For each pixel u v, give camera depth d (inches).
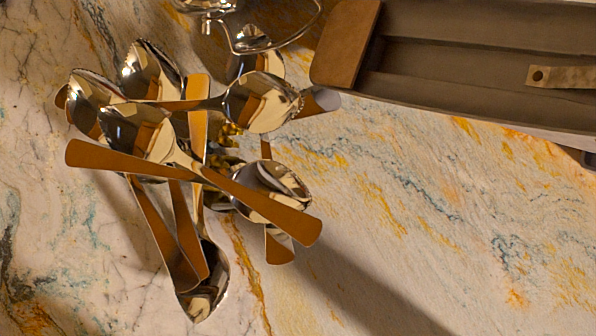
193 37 21.62
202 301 20.49
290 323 20.87
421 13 19.54
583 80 16.18
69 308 20.89
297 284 20.97
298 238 19.20
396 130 21.37
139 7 21.71
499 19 17.96
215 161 20.58
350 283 20.97
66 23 21.66
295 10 21.70
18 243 21.06
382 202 21.18
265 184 20.24
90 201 21.18
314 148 21.32
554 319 20.87
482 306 20.91
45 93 21.47
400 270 21.01
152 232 20.42
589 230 21.11
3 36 21.63
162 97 20.70
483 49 18.60
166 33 21.63
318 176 21.25
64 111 21.42
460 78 18.84
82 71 19.82
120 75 21.51
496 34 18.07
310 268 21.01
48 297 20.92
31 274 20.98
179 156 19.90
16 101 21.45
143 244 21.07
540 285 20.97
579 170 21.28
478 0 18.05
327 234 21.10
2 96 21.46
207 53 21.57
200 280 20.45
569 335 20.83
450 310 20.90
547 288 20.96
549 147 21.34
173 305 20.91
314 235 19.13
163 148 20.25
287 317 20.89
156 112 20.18
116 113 20.10
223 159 21.18
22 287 20.94
